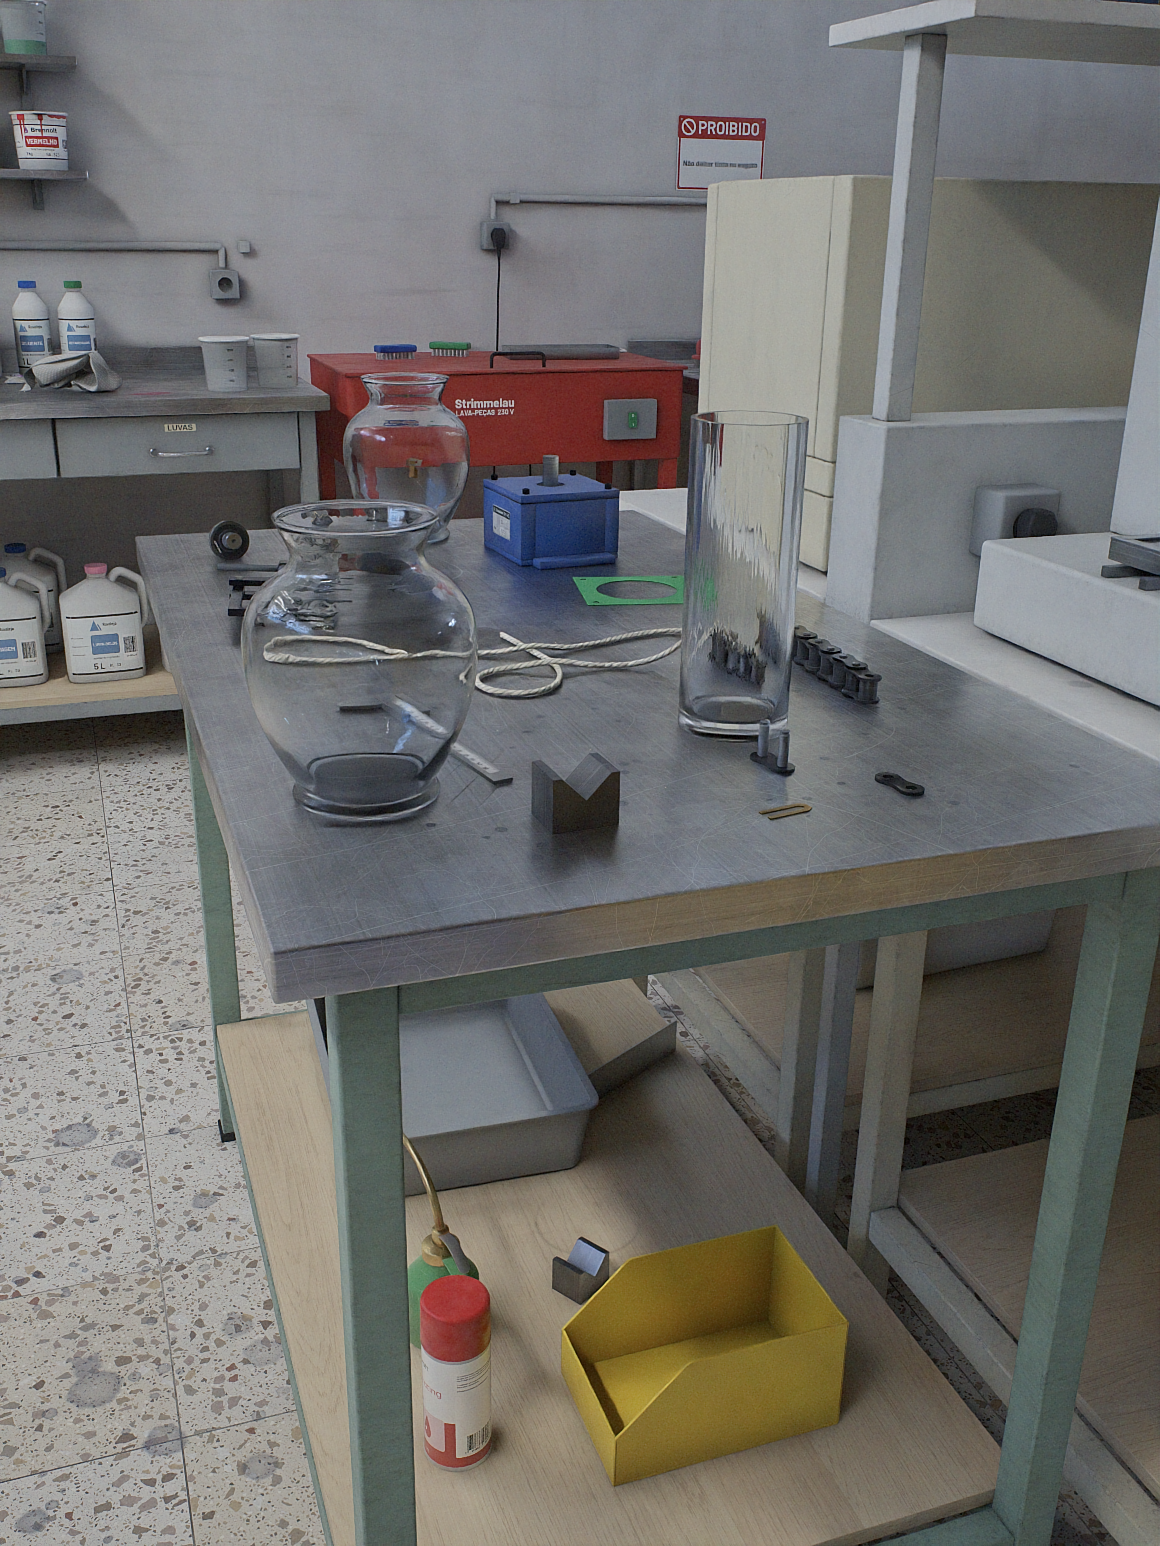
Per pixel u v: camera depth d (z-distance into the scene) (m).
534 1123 1.714
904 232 1.420
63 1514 1.527
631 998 2.161
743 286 1.797
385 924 0.849
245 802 1.023
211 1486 1.563
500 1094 1.913
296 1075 1.955
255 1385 1.699
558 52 3.967
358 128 3.865
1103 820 1.013
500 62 3.927
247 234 3.865
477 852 0.947
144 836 3.198
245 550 1.747
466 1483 1.327
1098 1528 1.527
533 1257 1.618
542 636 1.443
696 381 3.885
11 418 3.187
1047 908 1.047
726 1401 1.335
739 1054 2.053
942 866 0.959
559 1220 1.678
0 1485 1.560
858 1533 1.286
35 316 3.633
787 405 1.723
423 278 4.057
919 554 1.516
